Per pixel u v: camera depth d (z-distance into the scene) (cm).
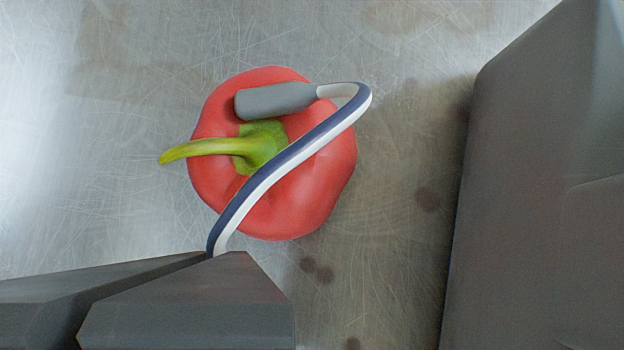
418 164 26.3
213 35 28.1
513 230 16.2
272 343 5.2
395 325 25.0
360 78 27.3
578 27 14.0
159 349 5.2
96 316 5.4
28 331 5.3
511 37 27.3
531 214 14.9
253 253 26.0
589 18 13.7
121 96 27.8
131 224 26.6
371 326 25.1
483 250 18.9
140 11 28.6
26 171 27.3
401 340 24.9
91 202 26.9
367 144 26.7
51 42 28.5
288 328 5.2
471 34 27.4
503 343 15.4
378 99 27.0
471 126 23.9
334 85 17.3
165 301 5.6
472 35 27.4
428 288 25.3
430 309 25.1
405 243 25.7
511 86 18.9
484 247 18.8
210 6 28.4
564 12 15.1
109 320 5.4
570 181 13.1
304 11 28.1
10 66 28.4
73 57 28.3
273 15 28.2
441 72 27.1
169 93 27.7
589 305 10.6
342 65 27.5
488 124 21.1
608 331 9.7
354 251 25.8
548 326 12.7
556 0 27.5
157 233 26.4
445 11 27.7
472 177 22.2
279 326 5.2
